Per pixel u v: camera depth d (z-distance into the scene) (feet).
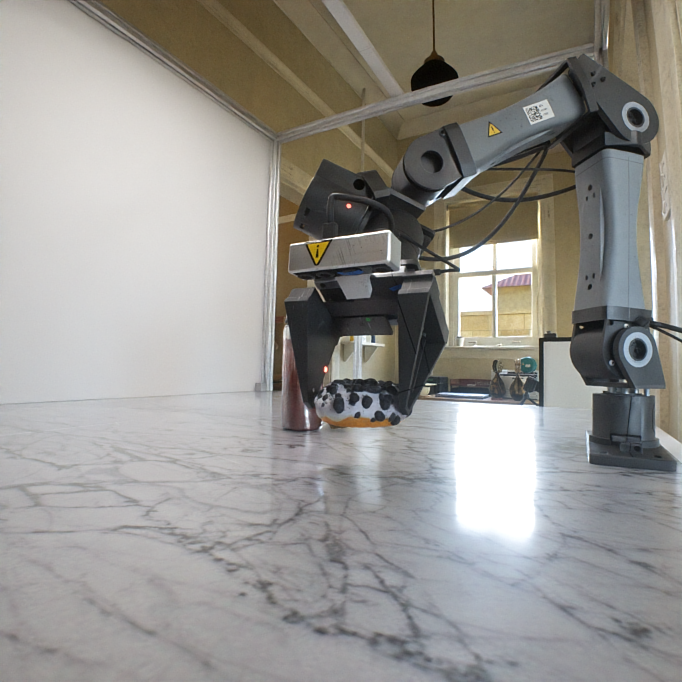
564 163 10.511
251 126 4.589
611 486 1.069
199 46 6.314
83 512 0.802
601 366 1.483
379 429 2.027
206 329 4.058
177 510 0.842
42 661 0.387
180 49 6.007
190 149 3.889
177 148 3.758
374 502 0.933
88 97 3.028
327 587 0.563
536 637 0.454
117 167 3.249
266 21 7.678
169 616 0.481
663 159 2.484
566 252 10.374
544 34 8.872
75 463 1.181
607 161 1.507
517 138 1.450
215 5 6.483
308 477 1.131
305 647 0.436
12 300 2.608
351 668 0.405
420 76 7.118
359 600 0.532
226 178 4.300
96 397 3.096
